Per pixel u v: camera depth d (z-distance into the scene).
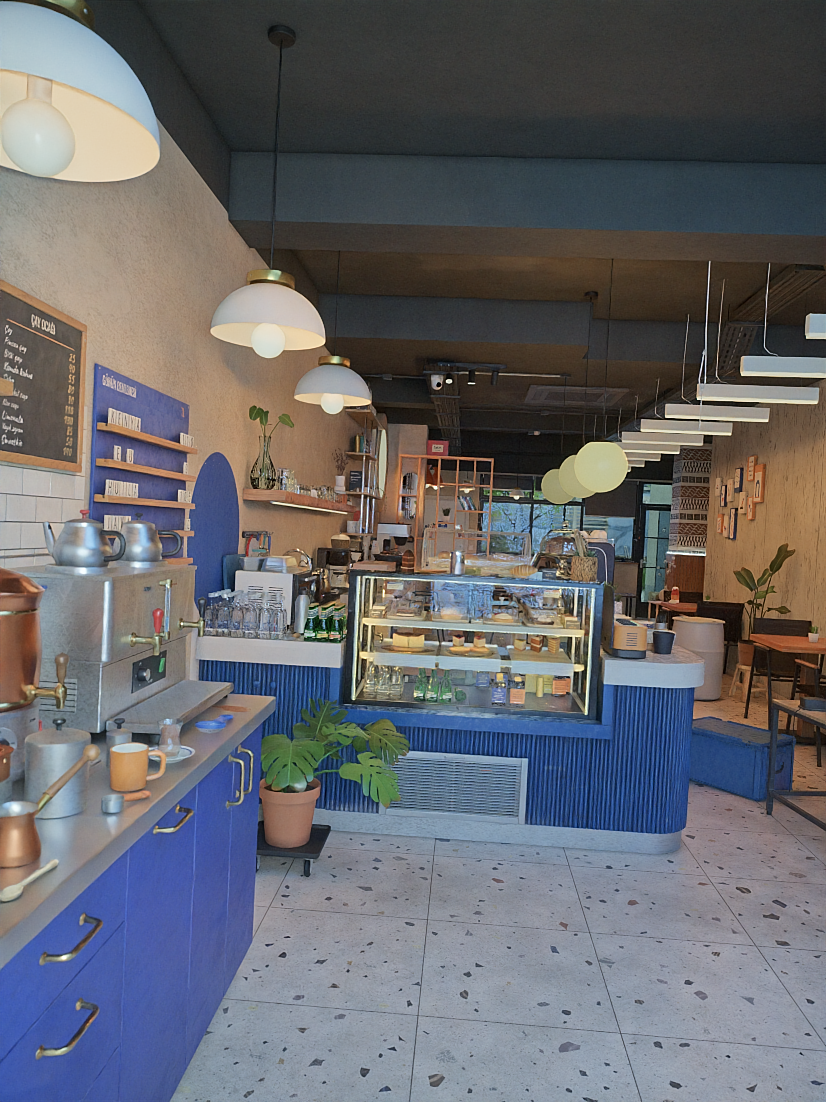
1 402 2.097
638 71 3.106
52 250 2.351
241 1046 2.245
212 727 2.074
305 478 6.169
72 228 2.459
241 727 2.186
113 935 1.510
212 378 3.850
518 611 6.802
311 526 6.508
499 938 2.913
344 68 3.185
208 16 2.898
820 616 6.814
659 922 3.096
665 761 3.745
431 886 3.309
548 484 7.273
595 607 3.790
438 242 4.132
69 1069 1.358
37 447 2.283
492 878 3.415
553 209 3.863
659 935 2.994
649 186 3.832
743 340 6.590
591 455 5.002
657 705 3.737
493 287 5.940
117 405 2.805
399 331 6.286
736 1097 2.138
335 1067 2.178
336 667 3.783
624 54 3.001
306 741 3.237
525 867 3.544
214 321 2.891
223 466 4.092
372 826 3.852
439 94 3.341
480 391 8.466
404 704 3.858
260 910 3.033
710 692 7.448
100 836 1.398
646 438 8.160
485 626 4.013
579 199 3.854
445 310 6.259
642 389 7.897
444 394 8.333
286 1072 2.148
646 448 9.032
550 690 4.348
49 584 1.960
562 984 2.635
